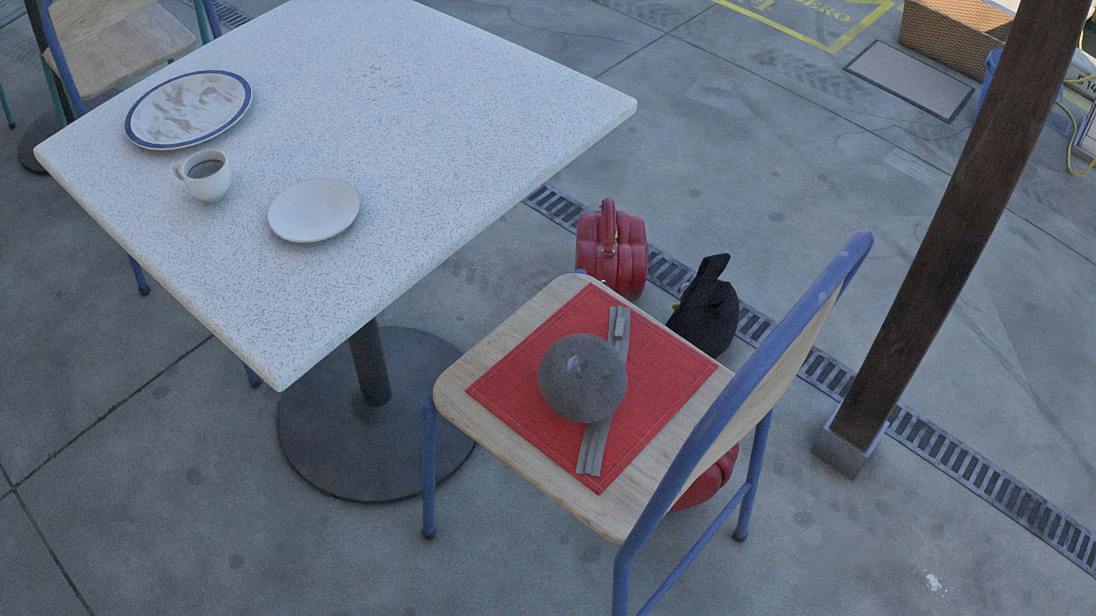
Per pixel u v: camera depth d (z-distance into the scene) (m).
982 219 1.065
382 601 1.406
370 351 1.478
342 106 1.120
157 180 1.015
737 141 2.296
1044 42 0.849
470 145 1.063
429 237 0.948
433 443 1.228
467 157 1.046
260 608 1.384
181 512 1.501
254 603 1.389
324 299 0.883
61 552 1.422
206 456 1.586
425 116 1.105
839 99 2.470
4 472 1.528
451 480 1.572
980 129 0.989
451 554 1.470
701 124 2.342
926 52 2.687
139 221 0.963
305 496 1.538
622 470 1.075
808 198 2.142
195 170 0.978
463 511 1.529
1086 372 1.766
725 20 2.770
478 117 1.104
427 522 1.435
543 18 2.732
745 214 2.091
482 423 1.121
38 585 1.370
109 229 0.961
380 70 1.181
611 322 1.235
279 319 0.863
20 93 2.486
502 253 1.976
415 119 1.100
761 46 2.661
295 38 1.247
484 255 1.971
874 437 1.482
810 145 2.300
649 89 2.455
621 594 1.033
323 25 1.274
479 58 1.205
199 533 1.474
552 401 1.080
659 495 0.806
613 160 2.220
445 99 1.132
